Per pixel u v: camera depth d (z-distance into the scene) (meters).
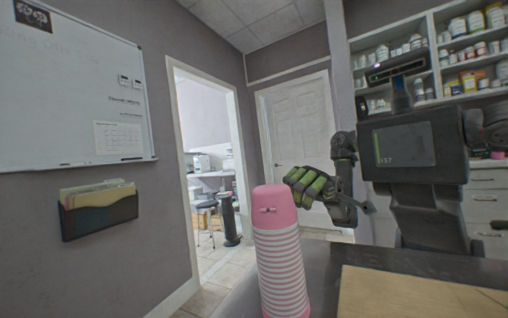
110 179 1.164
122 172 1.229
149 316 1.266
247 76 2.856
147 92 1.443
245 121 2.703
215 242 2.533
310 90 2.512
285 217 0.244
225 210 2.386
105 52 1.210
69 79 1.039
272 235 0.241
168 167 1.529
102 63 1.188
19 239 0.836
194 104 3.429
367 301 0.266
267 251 0.244
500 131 0.463
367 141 0.696
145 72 1.447
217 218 2.936
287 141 2.751
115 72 1.249
